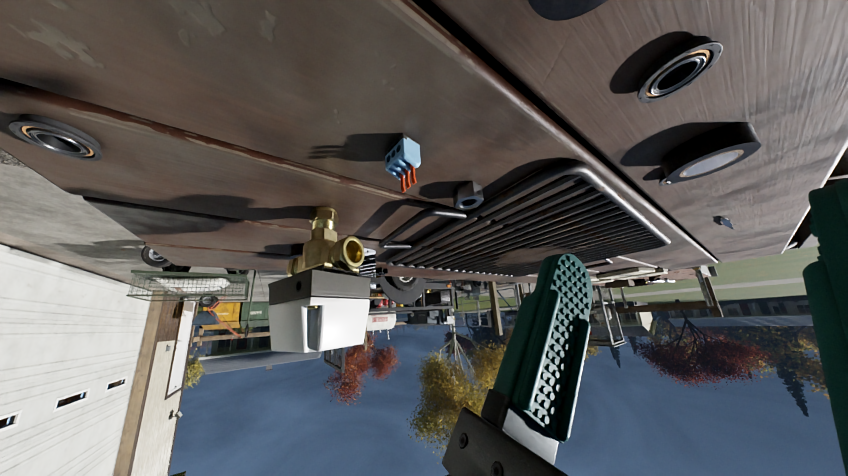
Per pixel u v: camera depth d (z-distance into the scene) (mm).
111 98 133
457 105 154
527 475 58
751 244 636
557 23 113
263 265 496
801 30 124
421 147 189
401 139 173
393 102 148
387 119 160
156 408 4853
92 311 3184
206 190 224
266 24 106
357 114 155
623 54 129
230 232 323
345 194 248
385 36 114
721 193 311
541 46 122
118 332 3749
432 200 275
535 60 129
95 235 2069
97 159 167
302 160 194
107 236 2106
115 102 136
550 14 94
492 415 87
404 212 299
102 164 182
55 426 2768
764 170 261
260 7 100
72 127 148
